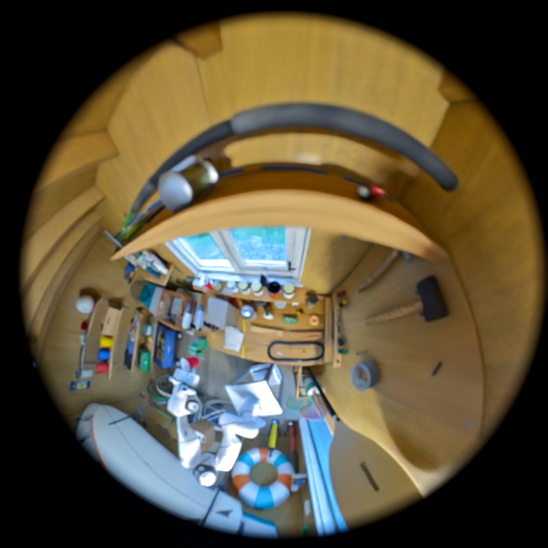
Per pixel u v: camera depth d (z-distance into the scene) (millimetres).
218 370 1205
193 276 841
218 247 542
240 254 649
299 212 79
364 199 95
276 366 1220
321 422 585
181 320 699
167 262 643
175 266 696
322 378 644
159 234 91
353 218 74
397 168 92
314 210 77
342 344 469
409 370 85
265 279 626
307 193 64
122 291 473
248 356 713
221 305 679
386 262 248
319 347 740
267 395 541
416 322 124
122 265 477
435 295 71
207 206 70
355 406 185
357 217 71
